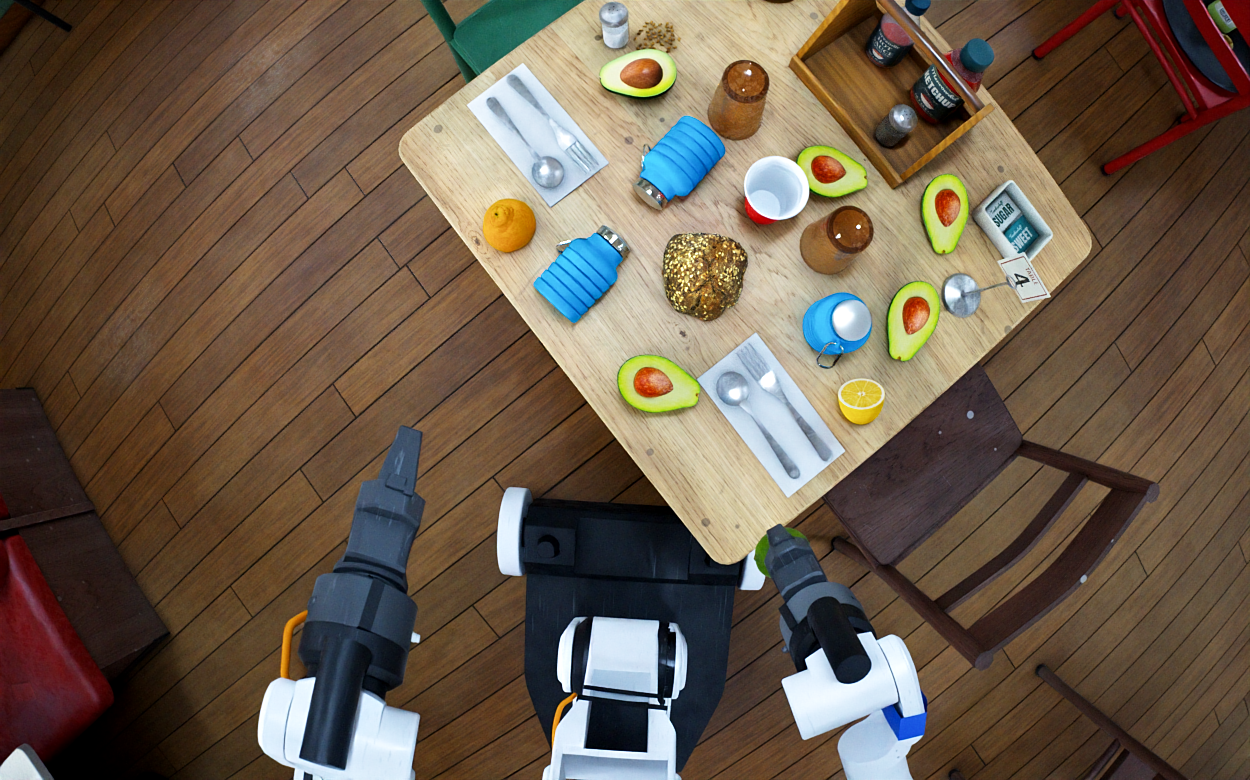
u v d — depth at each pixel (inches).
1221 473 65.43
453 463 68.07
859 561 55.86
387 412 68.21
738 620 67.41
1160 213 65.42
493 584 68.09
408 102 67.84
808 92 37.46
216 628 69.16
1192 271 65.34
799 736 67.34
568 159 37.82
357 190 68.09
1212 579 65.56
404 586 22.07
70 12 69.31
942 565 66.73
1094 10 53.32
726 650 60.79
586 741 36.11
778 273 37.63
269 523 68.76
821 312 34.29
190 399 68.93
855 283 37.51
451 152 38.09
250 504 68.81
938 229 36.33
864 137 36.07
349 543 21.16
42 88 69.49
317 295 68.33
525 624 61.29
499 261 38.07
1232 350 65.22
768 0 37.19
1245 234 64.93
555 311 38.01
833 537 67.05
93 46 69.16
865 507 48.95
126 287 69.11
